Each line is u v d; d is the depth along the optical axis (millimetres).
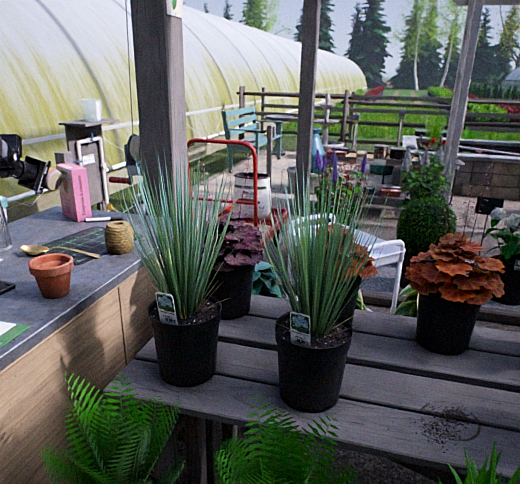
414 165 4703
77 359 1136
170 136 1775
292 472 839
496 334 1304
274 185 6316
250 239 1269
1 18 4639
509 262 2965
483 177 5851
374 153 4839
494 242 4321
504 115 9931
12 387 938
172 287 1005
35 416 1014
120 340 1322
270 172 6037
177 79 1762
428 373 1143
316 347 942
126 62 6376
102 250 1422
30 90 4576
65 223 1670
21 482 996
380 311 3010
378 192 5127
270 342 1241
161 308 981
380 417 977
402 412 993
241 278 1303
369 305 3086
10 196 4237
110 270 1287
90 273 1265
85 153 3939
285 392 997
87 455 895
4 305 1085
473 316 1159
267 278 1637
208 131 8555
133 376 1091
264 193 3760
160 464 1108
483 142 7172
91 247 1444
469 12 4584
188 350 1012
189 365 1031
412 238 2994
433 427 953
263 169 7349
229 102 9640
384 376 1111
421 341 1234
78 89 5263
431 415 999
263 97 11190
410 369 1152
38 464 1043
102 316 1219
